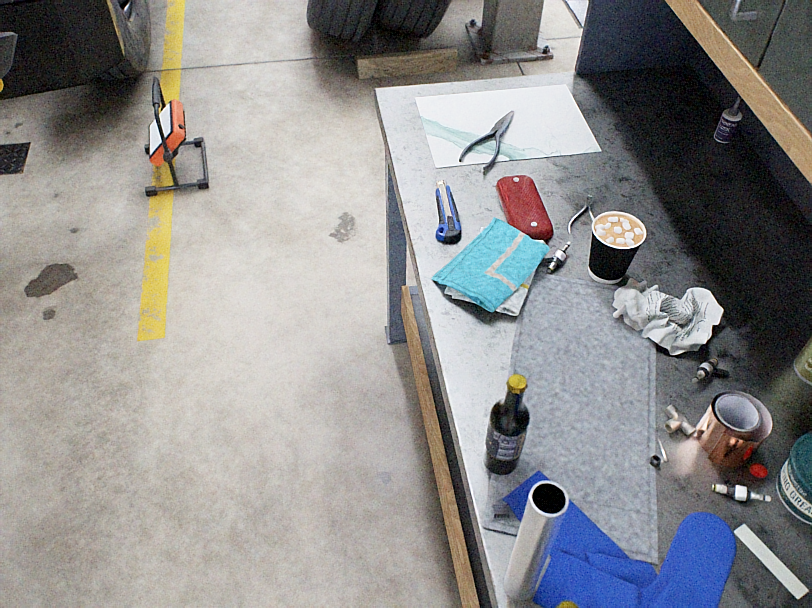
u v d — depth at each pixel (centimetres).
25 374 222.8
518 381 92.7
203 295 243.8
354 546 188.8
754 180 149.8
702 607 94.6
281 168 286.6
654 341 122.2
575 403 114.3
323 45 345.0
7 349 228.9
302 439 208.9
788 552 99.6
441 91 169.6
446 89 170.2
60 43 222.9
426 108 165.0
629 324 123.2
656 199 145.9
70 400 216.9
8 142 296.0
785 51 97.1
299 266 252.6
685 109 165.6
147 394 218.4
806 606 95.0
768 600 95.4
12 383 220.7
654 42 171.3
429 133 159.1
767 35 100.4
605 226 125.8
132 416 213.5
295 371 224.1
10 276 248.8
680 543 100.0
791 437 111.1
